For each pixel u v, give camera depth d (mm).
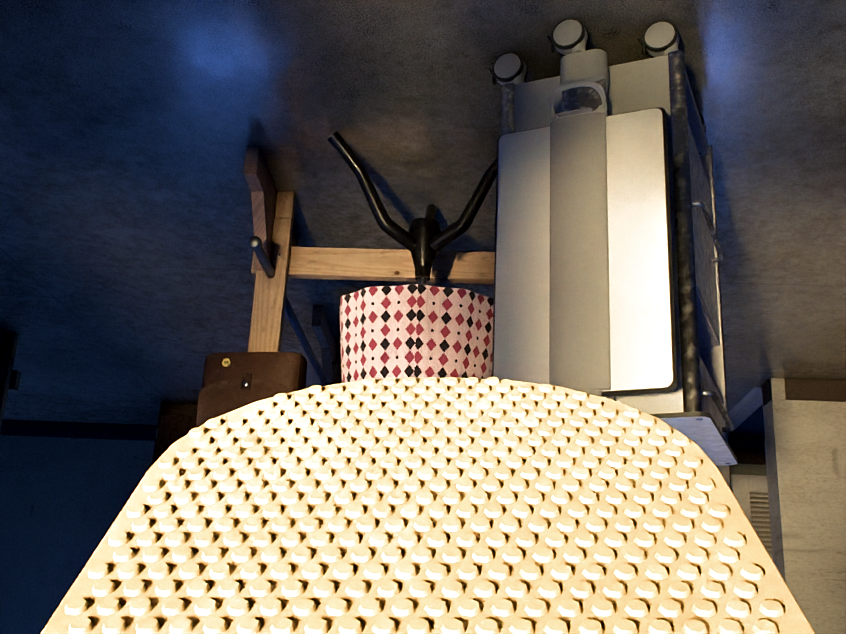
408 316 2421
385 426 180
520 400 191
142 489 158
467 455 167
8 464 6067
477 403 188
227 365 2688
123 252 3495
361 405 190
